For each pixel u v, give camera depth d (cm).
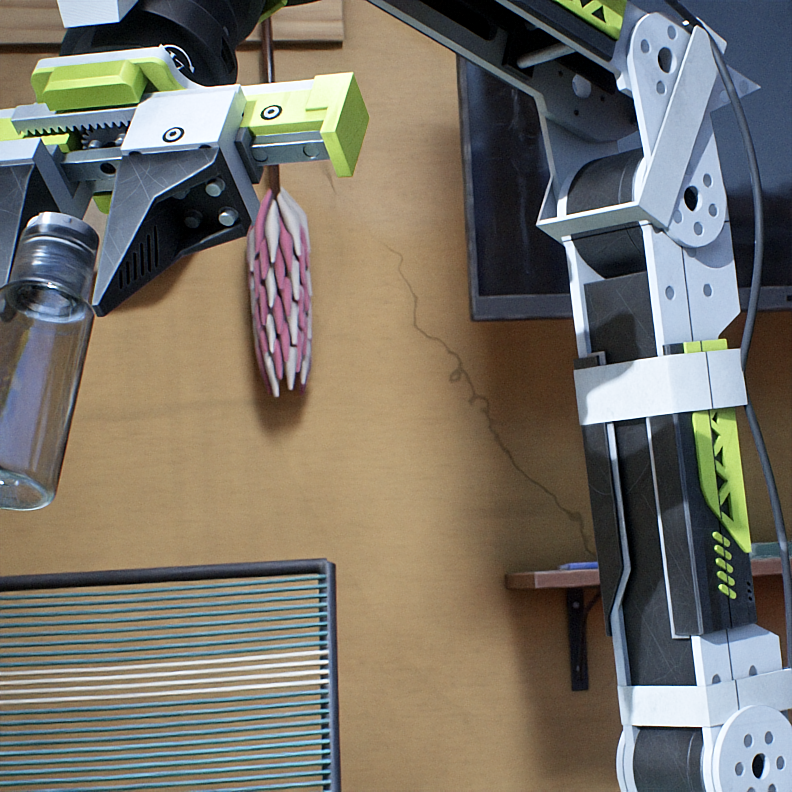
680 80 100.3
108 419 301.2
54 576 267.3
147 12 81.0
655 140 99.5
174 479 302.5
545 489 311.9
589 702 311.6
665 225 99.5
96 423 300.9
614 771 311.8
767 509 317.7
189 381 303.5
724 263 102.7
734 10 281.4
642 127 99.3
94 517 300.3
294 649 304.4
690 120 100.7
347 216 308.6
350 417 307.3
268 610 265.2
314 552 305.5
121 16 79.4
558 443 312.6
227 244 305.3
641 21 99.4
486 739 308.7
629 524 103.1
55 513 299.3
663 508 100.7
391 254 309.4
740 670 101.7
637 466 102.3
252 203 79.3
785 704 102.9
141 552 301.2
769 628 317.0
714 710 100.3
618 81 99.3
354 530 306.7
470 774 308.0
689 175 100.8
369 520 307.1
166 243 77.4
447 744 307.7
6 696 297.0
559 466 312.4
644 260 101.7
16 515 298.4
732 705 100.9
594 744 311.5
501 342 311.7
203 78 82.1
